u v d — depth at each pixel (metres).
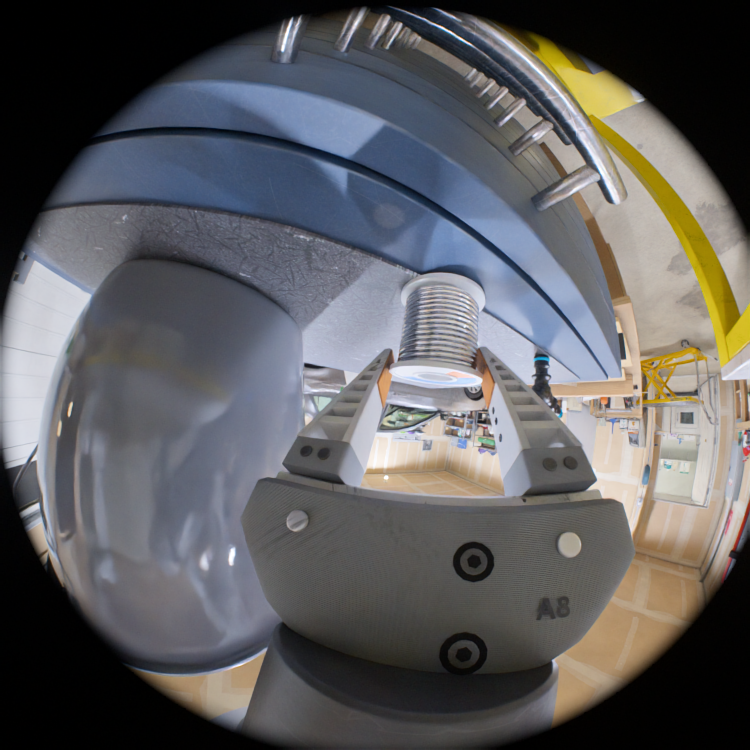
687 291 0.496
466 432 6.086
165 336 0.071
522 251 0.070
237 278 0.111
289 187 0.051
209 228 0.064
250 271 0.104
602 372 0.180
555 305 0.104
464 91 0.082
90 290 0.094
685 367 1.220
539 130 0.052
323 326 0.196
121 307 0.056
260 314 0.121
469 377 0.098
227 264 0.095
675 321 0.766
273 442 0.124
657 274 0.562
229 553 0.077
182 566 0.054
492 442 4.803
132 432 0.055
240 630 0.061
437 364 0.086
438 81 0.059
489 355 0.101
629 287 0.772
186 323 0.080
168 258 0.080
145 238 0.057
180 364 0.076
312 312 0.164
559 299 0.093
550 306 0.100
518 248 0.069
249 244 0.079
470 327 0.095
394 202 0.058
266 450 0.117
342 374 2.382
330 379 2.324
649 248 0.469
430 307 0.096
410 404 2.805
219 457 0.087
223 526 0.079
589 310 0.092
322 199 0.058
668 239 0.355
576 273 0.083
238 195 0.051
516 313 0.118
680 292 0.542
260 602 0.081
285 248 0.084
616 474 2.145
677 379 1.591
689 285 0.455
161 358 0.069
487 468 5.133
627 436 2.136
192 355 0.081
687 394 1.830
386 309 0.144
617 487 2.062
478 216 0.059
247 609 0.071
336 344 0.257
